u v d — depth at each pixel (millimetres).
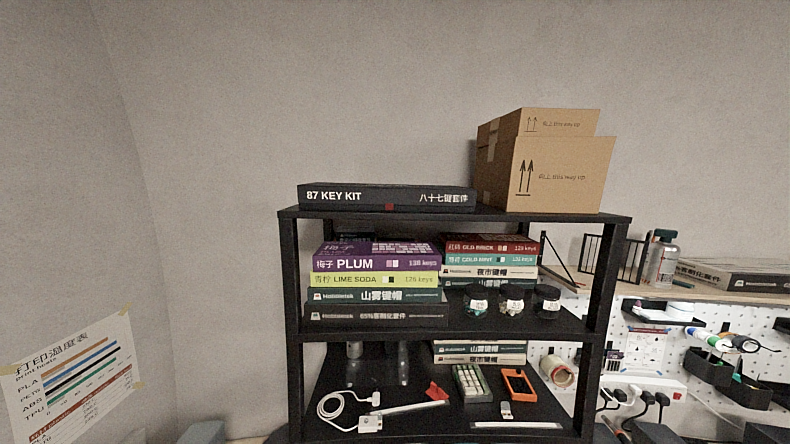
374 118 881
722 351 1104
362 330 602
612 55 889
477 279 830
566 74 891
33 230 663
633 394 1098
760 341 1120
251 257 958
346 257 584
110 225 794
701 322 1007
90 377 783
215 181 895
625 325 1086
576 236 1017
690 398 1166
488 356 896
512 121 620
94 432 816
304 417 664
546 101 904
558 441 686
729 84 932
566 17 857
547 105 907
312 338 589
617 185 983
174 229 921
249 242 946
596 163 585
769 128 970
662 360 1126
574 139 573
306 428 675
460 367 832
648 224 1022
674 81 919
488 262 829
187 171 884
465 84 876
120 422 875
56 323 707
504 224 989
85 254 745
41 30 698
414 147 909
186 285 966
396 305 608
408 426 682
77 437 782
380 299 610
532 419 721
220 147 874
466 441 673
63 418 748
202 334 1009
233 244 944
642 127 943
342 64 842
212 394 1064
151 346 933
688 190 1002
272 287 987
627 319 1081
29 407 691
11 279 640
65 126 713
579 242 1023
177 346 1013
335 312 605
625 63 896
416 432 669
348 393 771
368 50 838
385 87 863
